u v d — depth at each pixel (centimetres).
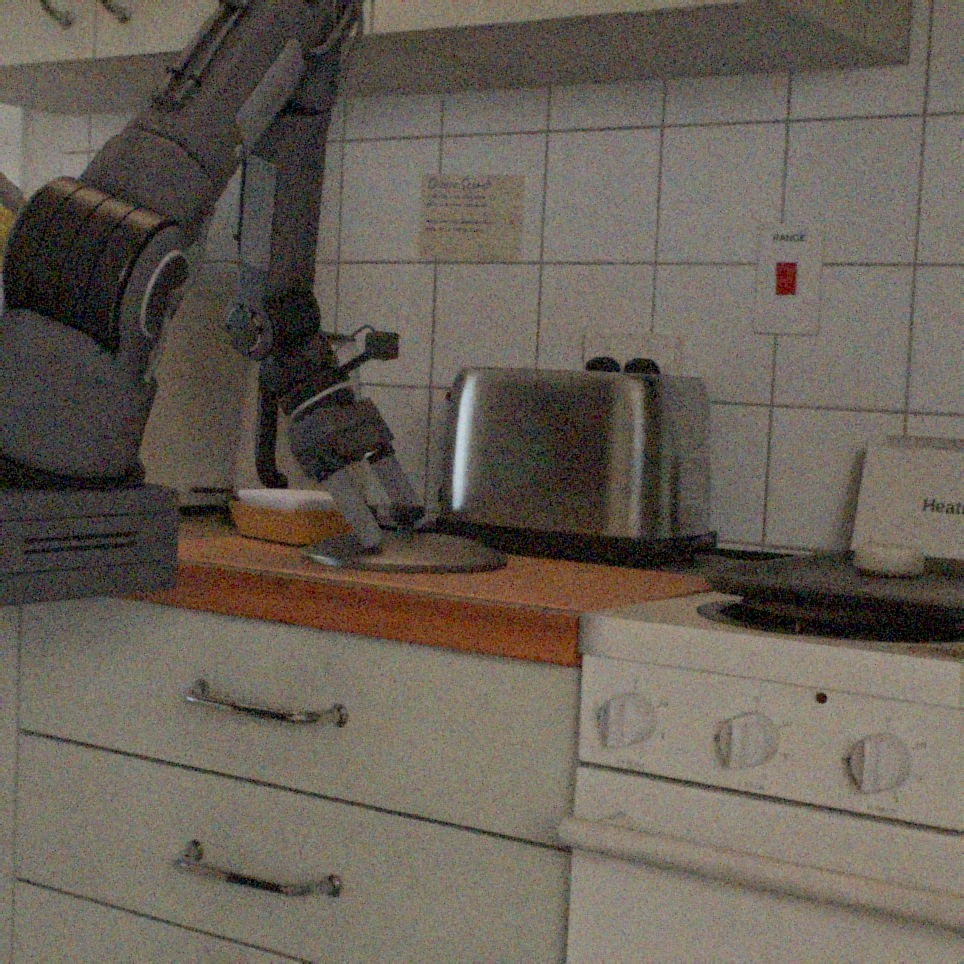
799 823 126.1
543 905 141.5
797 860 126.3
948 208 181.1
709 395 197.0
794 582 150.5
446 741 146.3
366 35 181.4
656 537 175.4
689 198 197.5
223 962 161.1
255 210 158.1
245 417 201.7
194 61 139.7
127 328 130.0
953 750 120.0
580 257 205.6
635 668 133.5
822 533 190.1
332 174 225.6
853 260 187.0
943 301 181.8
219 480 213.1
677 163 198.2
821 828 125.2
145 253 128.5
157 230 130.2
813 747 125.7
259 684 157.5
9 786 176.3
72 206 129.5
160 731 164.5
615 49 182.3
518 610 139.4
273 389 164.5
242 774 159.0
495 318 212.5
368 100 222.0
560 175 206.7
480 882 144.9
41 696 173.3
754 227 193.2
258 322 162.5
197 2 193.9
